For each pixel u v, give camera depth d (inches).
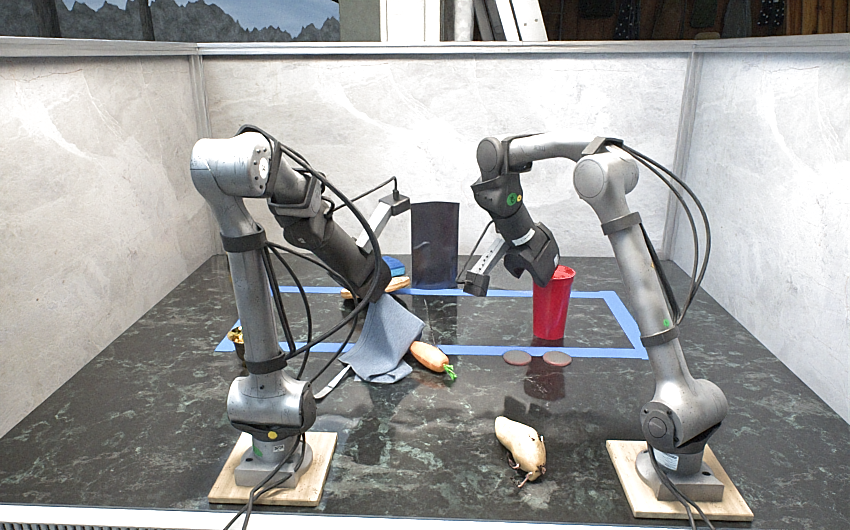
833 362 40.84
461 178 69.08
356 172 69.50
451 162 68.52
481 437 38.04
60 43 41.83
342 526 31.12
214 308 57.46
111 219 50.55
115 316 51.36
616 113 65.74
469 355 48.32
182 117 63.84
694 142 64.27
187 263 65.55
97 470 35.21
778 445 37.12
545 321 50.32
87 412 40.91
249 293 29.54
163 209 59.82
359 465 35.52
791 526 30.81
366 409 41.09
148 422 39.77
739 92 54.49
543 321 50.42
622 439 37.78
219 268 68.12
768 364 46.70
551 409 40.98
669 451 31.25
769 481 34.03
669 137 66.30
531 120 66.48
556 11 184.40
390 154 68.59
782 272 47.16
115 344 50.45
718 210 58.39
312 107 67.27
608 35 186.08
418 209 59.34
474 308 57.16
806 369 43.87
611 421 39.62
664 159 67.14
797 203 45.27
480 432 38.54
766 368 46.11
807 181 44.05
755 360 47.31
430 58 64.85
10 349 38.99
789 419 39.73
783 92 47.35
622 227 32.62
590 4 175.29
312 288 62.19
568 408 41.08
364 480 34.28
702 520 31.23
